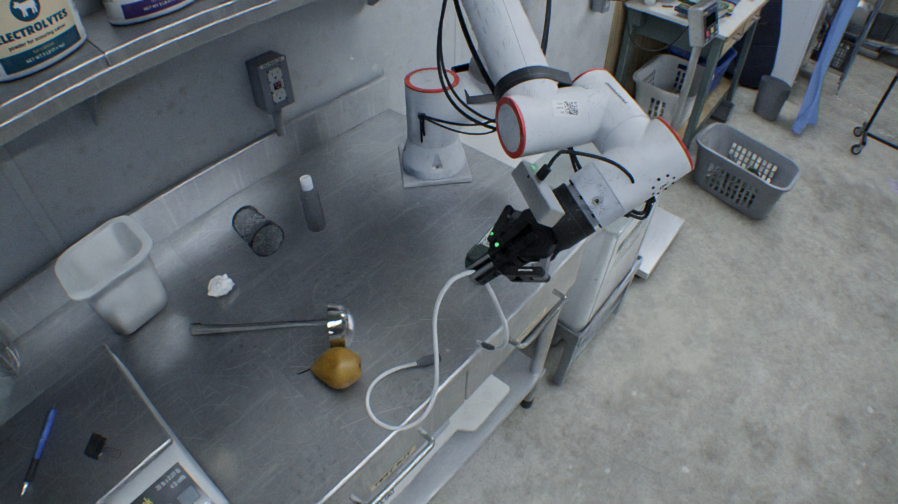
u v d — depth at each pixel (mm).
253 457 660
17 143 668
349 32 1132
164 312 848
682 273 2084
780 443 1486
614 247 1264
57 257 813
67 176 772
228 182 1056
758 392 1643
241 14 628
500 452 1544
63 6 490
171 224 987
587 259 1295
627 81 2813
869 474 1357
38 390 714
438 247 961
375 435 690
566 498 1424
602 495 1423
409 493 1231
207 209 1045
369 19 1157
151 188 932
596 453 1527
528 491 1447
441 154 1063
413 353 791
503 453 1542
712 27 1693
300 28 1022
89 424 579
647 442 1542
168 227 985
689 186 2531
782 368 1707
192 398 725
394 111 1337
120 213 899
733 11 2292
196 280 904
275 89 984
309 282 900
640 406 1641
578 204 579
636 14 2251
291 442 680
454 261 934
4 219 701
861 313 1872
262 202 1067
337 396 735
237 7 620
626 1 2245
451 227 1001
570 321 1492
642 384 1704
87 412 592
